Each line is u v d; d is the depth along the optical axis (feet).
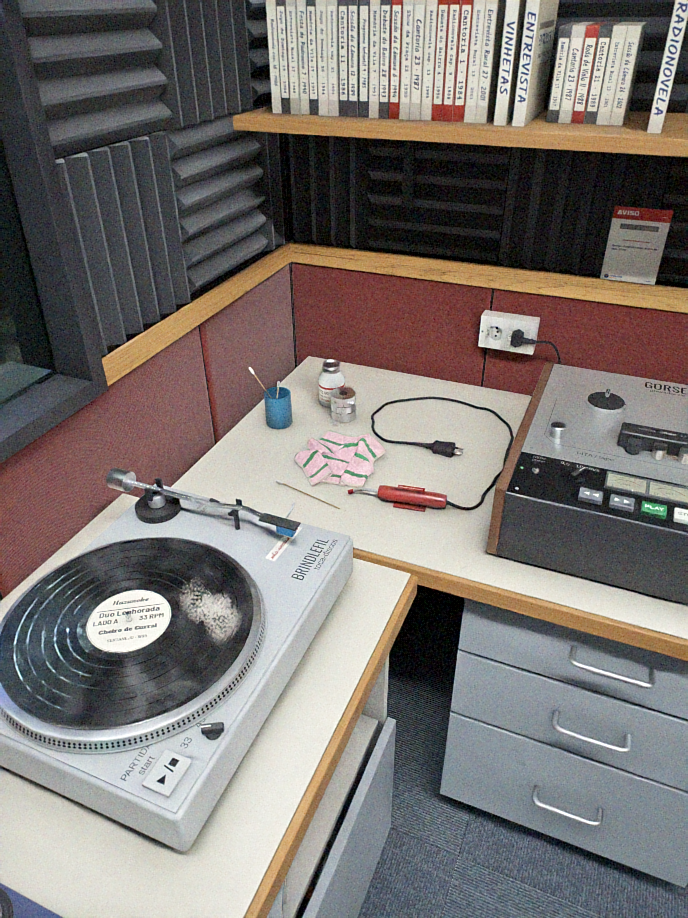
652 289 4.523
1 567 3.371
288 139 5.055
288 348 5.817
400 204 4.978
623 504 3.346
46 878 2.298
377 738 4.243
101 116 3.406
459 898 4.631
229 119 4.404
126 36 3.448
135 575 2.943
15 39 2.778
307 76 3.972
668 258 4.465
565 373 4.551
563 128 3.562
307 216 5.301
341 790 3.773
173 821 2.169
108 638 2.657
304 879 3.397
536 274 4.770
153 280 3.978
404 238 5.049
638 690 3.652
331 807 3.695
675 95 3.960
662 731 3.741
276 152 4.961
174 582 2.905
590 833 4.473
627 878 4.720
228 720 2.432
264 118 4.018
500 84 3.565
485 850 4.886
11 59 2.799
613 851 4.477
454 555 3.776
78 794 2.372
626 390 4.348
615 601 3.477
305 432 4.853
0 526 3.309
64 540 3.750
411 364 5.564
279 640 2.729
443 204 4.816
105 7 3.230
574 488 3.504
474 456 4.574
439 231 4.965
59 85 3.130
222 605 2.789
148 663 2.555
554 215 4.596
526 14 3.361
